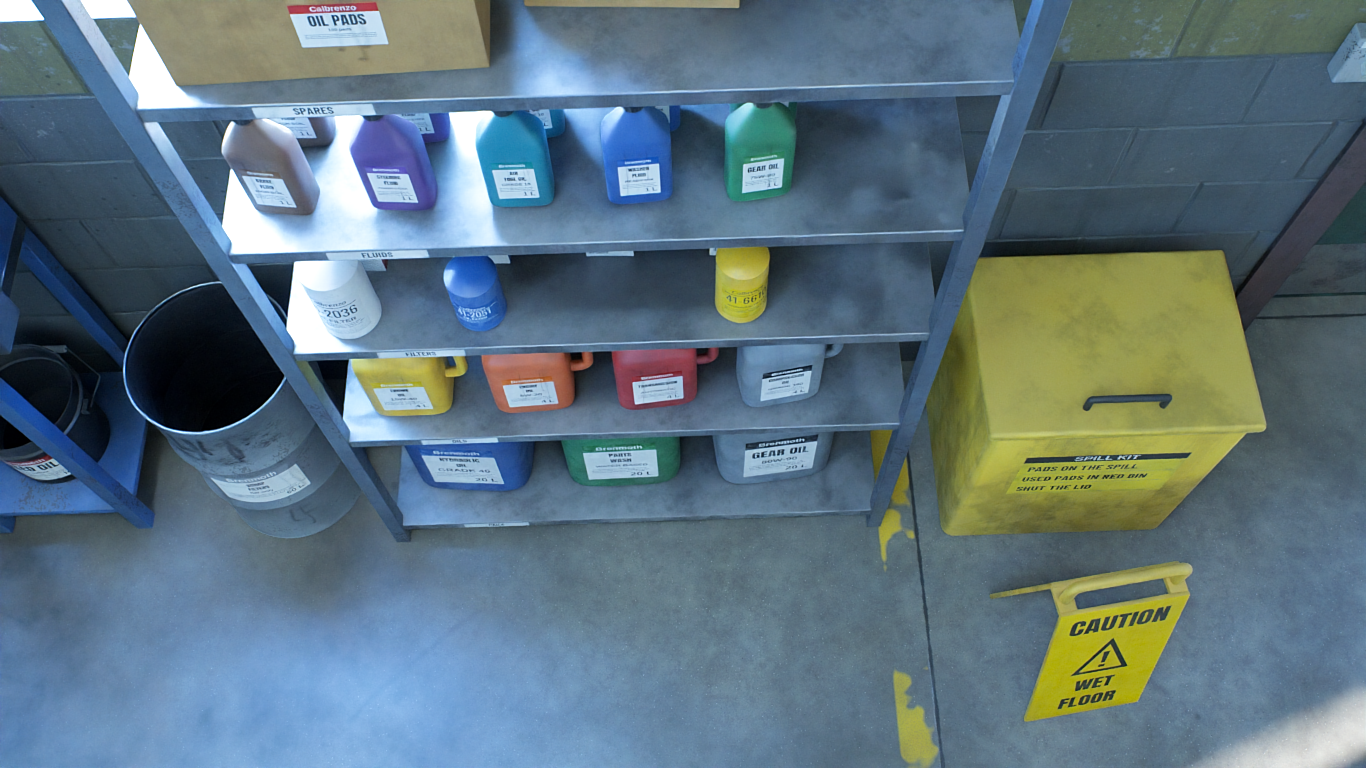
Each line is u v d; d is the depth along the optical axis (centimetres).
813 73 167.8
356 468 277.2
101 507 311.9
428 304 234.0
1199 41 229.1
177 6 155.1
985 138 253.2
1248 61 234.2
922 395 251.8
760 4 173.0
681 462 319.2
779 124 187.0
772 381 257.0
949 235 200.4
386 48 164.1
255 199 198.7
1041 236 286.6
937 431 321.3
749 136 187.5
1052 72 235.5
